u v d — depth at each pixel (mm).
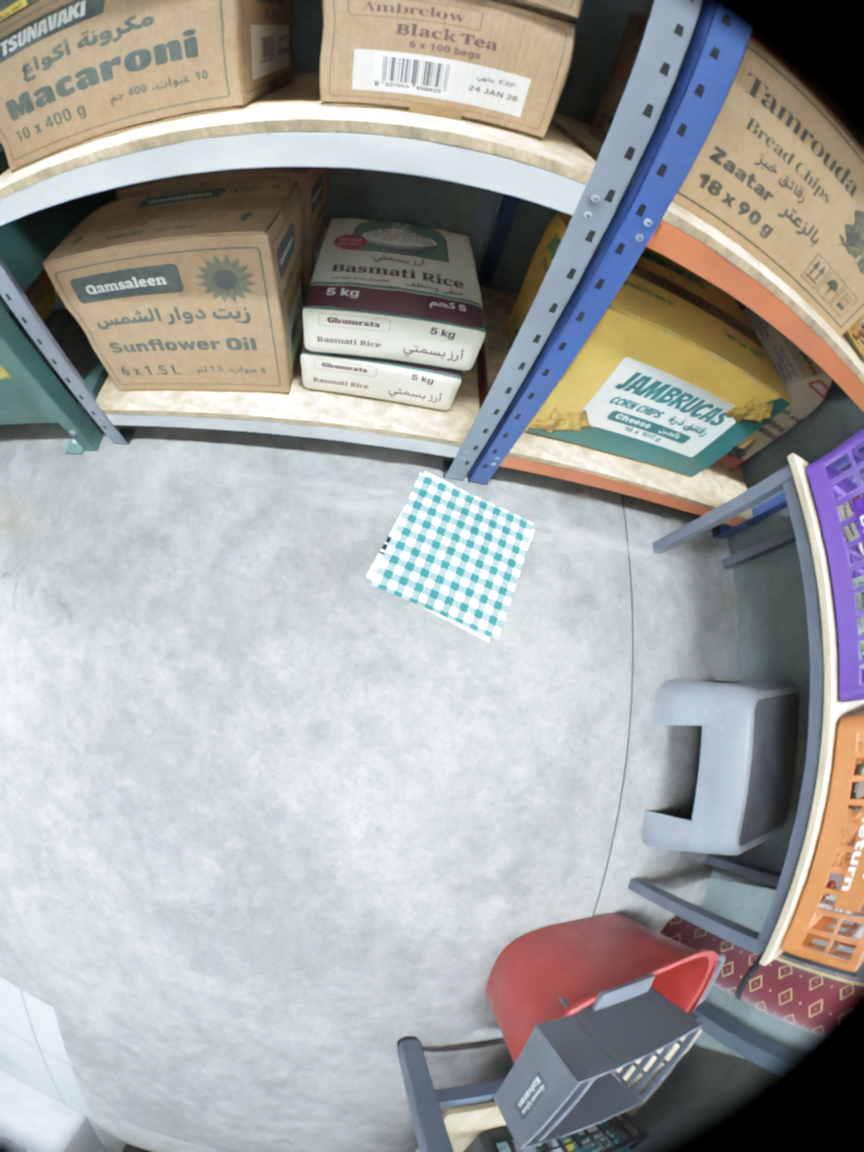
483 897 525
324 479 738
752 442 539
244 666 639
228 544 698
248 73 185
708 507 630
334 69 173
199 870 533
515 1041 278
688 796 563
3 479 733
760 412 404
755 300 220
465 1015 434
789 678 482
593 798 575
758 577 621
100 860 522
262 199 380
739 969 208
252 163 238
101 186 240
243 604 668
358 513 720
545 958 400
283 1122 287
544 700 630
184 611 662
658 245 229
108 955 454
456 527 714
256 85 210
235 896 521
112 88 159
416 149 215
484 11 87
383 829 566
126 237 360
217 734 605
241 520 712
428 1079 287
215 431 766
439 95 190
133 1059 342
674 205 202
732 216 178
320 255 513
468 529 714
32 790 550
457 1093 242
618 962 320
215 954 479
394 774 594
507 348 705
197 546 696
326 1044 410
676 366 402
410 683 637
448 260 513
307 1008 445
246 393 651
